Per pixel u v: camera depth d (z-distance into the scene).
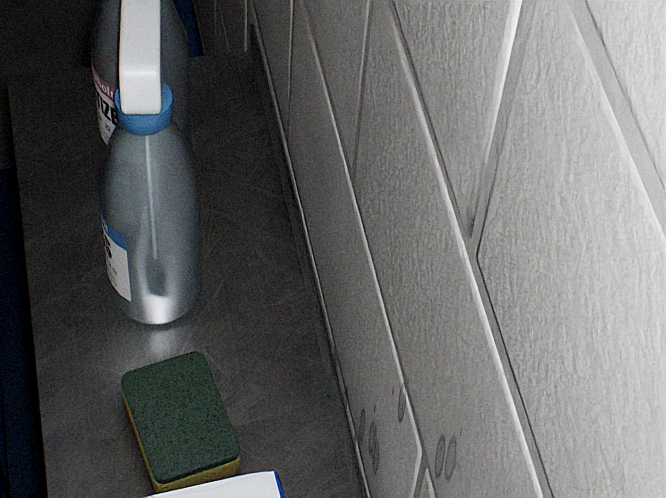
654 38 0.434
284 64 1.183
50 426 1.097
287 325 1.167
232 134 1.281
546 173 0.550
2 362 2.416
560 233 0.543
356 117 0.911
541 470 0.612
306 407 1.124
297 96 1.129
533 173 0.566
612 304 0.499
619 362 0.499
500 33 0.581
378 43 0.809
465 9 0.626
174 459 1.053
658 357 0.464
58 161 1.247
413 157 0.762
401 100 0.772
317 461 1.097
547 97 0.538
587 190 0.509
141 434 1.063
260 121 1.293
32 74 1.303
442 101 0.685
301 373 1.142
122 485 1.073
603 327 0.511
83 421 1.102
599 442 0.531
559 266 0.549
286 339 1.159
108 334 1.149
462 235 0.691
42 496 2.281
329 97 1.000
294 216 1.200
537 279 0.578
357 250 0.962
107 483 1.073
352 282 0.996
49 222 1.209
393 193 0.823
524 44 0.560
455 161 0.676
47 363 1.129
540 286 0.576
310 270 1.158
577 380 0.546
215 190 1.243
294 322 1.169
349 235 0.984
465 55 0.636
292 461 1.096
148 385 1.088
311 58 1.042
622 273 0.486
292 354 1.151
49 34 2.902
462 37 0.637
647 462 0.486
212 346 1.150
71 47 2.886
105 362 1.133
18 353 2.429
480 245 0.656
